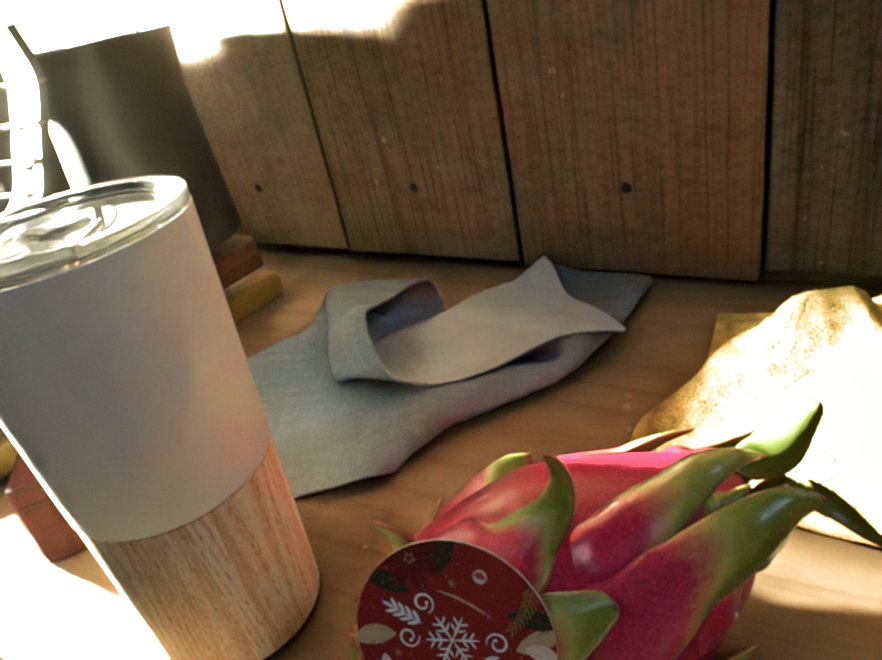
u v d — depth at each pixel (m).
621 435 0.359
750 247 0.447
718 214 0.447
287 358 0.491
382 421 0.382
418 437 0.372
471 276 0.563
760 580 0.268
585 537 0.196
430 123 0.524
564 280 0.516
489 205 0.535
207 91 0.628
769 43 0.386
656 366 0.406
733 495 0.206
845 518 0.208
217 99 0.627
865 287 0.435
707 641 0.194
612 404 0.383
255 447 0.252
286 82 0.575
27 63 0.403
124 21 0.637
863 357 0.313
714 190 0.440
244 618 0.263
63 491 0.223
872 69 0.364
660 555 0.189
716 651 0.205
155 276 0.203
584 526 0.199
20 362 0.192
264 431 0.262
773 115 0.401
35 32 0.715
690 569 0.185
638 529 0.193
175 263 0.209
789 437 0.215
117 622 0.314
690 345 0.418
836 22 0.361
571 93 0.456
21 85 0.418
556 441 0.365
